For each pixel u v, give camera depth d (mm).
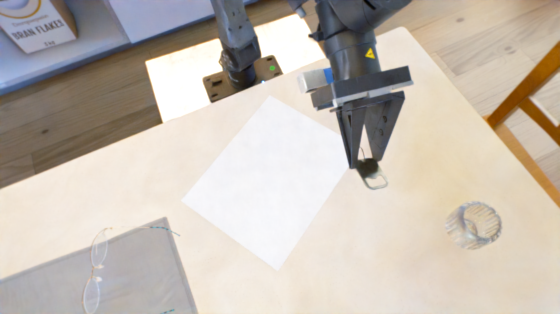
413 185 668
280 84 775
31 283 618
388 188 667
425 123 722
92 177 699
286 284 603
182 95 877
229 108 754
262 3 1919
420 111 734
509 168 675
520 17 1811
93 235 651
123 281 614
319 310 584
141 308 595
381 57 796
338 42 415
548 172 1460
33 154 1584
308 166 691
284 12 1885
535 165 989
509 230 627
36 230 659
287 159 699
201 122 743
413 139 708
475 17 1822
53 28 1599
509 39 1754
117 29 1716
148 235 646
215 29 1853
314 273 609
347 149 469
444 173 676
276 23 964
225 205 665
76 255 636
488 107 1598
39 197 686
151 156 714
